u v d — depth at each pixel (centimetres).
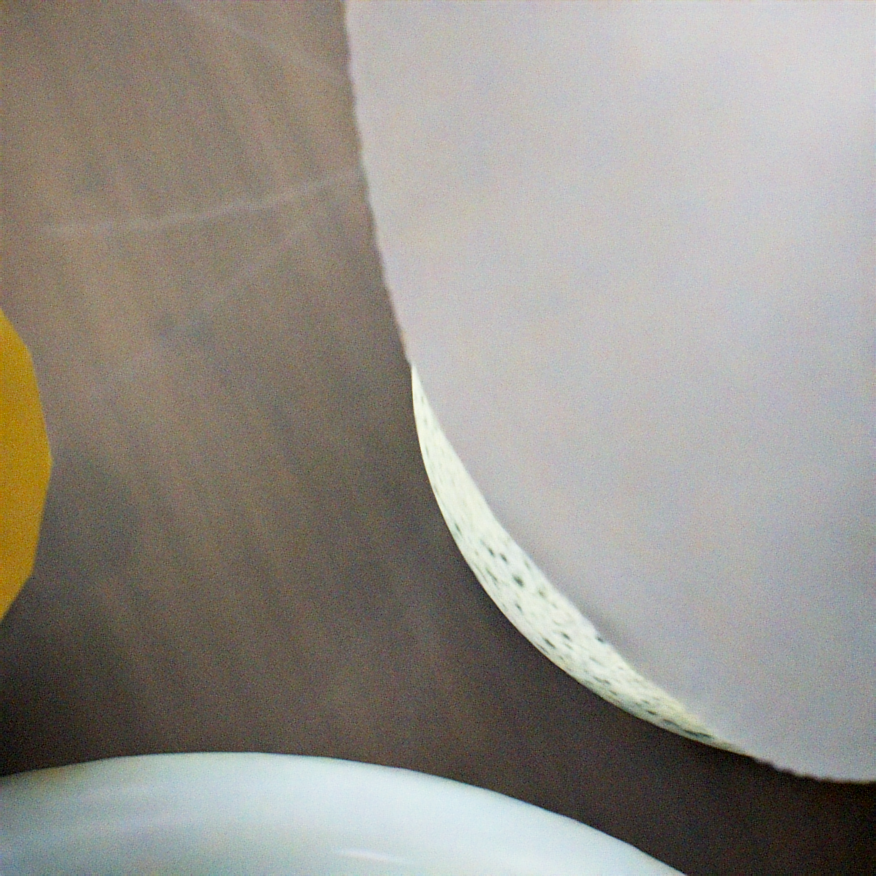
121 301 12.5
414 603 12.8
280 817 9.7
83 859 9.3
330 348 13.0
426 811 10.0
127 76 12.9
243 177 13.1
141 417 12.3
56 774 9.3
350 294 13.2
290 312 12.9
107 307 12.4
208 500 12.4
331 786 9.8
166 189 12.8
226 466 12.5
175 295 12.6
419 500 13.0
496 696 12.8
